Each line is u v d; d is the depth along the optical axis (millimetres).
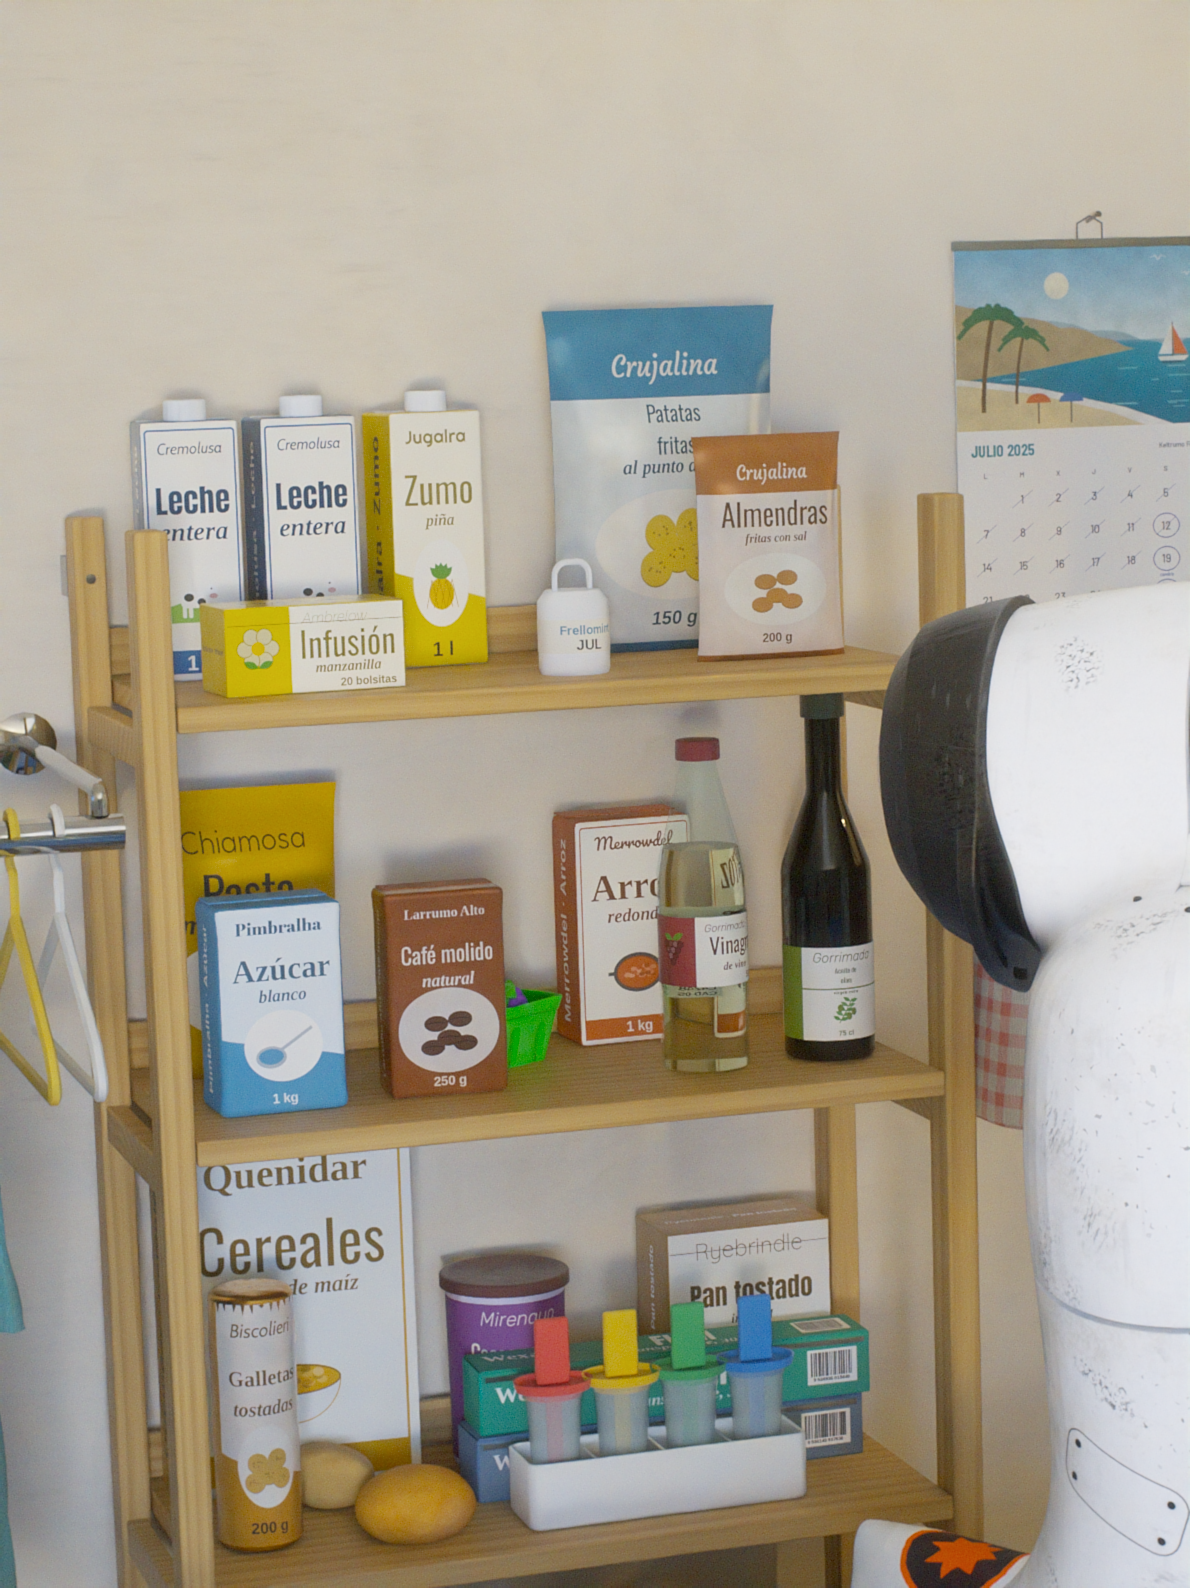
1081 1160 1064
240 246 2825
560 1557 2682
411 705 2582
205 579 2725
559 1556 2682
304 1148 2593
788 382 2967
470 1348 2852
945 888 1133
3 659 2805
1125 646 1113
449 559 2779
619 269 2915
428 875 2922
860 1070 2745
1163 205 3047
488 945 2695
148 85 2791
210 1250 2798
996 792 1117
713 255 2937
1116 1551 1101
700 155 2925
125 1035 2797
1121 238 3032
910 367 2996
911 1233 3078
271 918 2638
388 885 2709
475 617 2792
